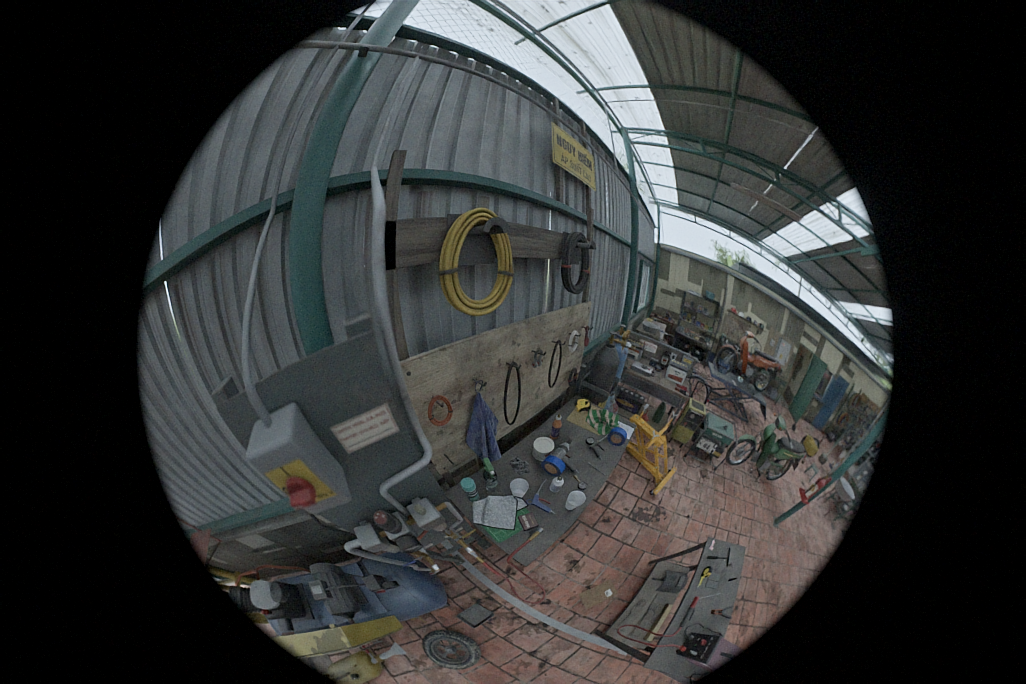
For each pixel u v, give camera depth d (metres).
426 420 0.644
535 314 1.238
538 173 0.806
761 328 1.972
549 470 0.985
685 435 1.697
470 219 0.462
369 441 0.234
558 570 0.787
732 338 3.000
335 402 0.182
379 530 0.231
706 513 0.752
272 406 0.093
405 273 0.609
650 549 0.728
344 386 0.190
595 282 1.723
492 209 0.765
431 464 0.908
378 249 0.181
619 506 1.307
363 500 0.230
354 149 0.197
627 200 1.849
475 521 0.693
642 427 1.691
